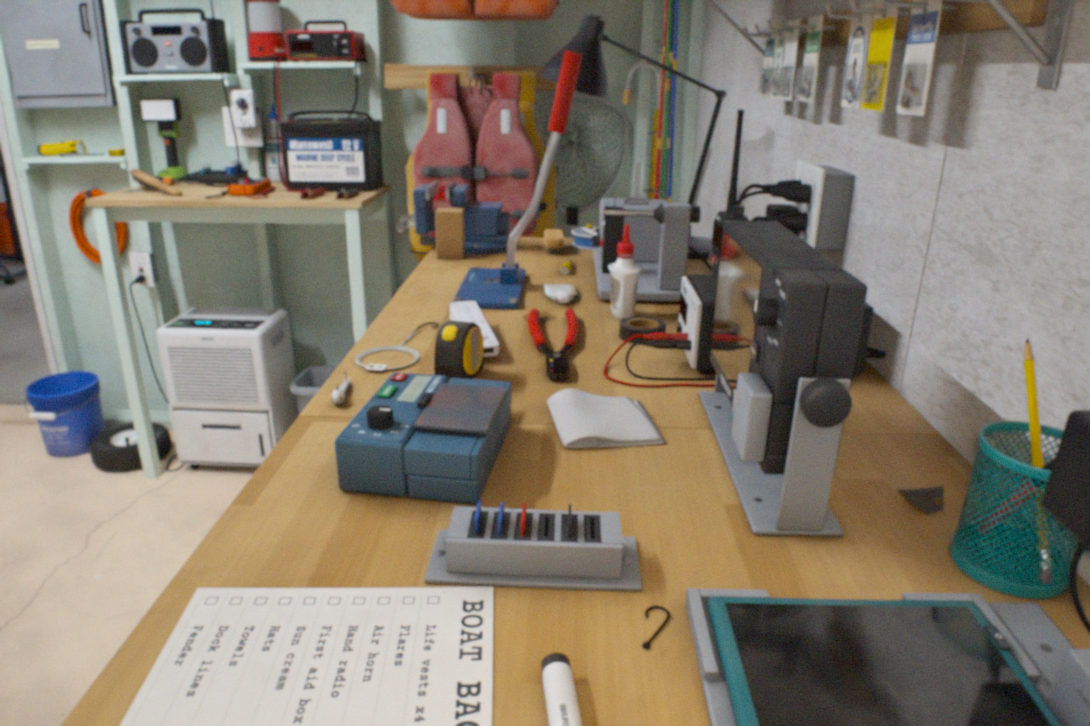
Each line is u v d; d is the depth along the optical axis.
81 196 2.457
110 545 2.010
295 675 0.419
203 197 2.049
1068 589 0.496
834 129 1.051
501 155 1.994
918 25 0.695
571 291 1.157
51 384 2.533
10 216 4.887
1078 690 0.373
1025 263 0.596
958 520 0.538
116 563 1.936
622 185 2.373
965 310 0.690
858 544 0.549
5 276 4.487
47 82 2.222
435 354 0.802
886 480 0.638
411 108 2.313
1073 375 0.533
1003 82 0.628
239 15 2.148
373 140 2.159
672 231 1.091
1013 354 0.610
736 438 0.574
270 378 2.282
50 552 1.969
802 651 0.419
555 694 0.391
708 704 0.399
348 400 0.781
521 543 0.497
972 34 0.678
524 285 1.214
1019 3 0.576
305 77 2.290
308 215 2.054
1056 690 0.392
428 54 2.252
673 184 2.365
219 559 0.521
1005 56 0.624
